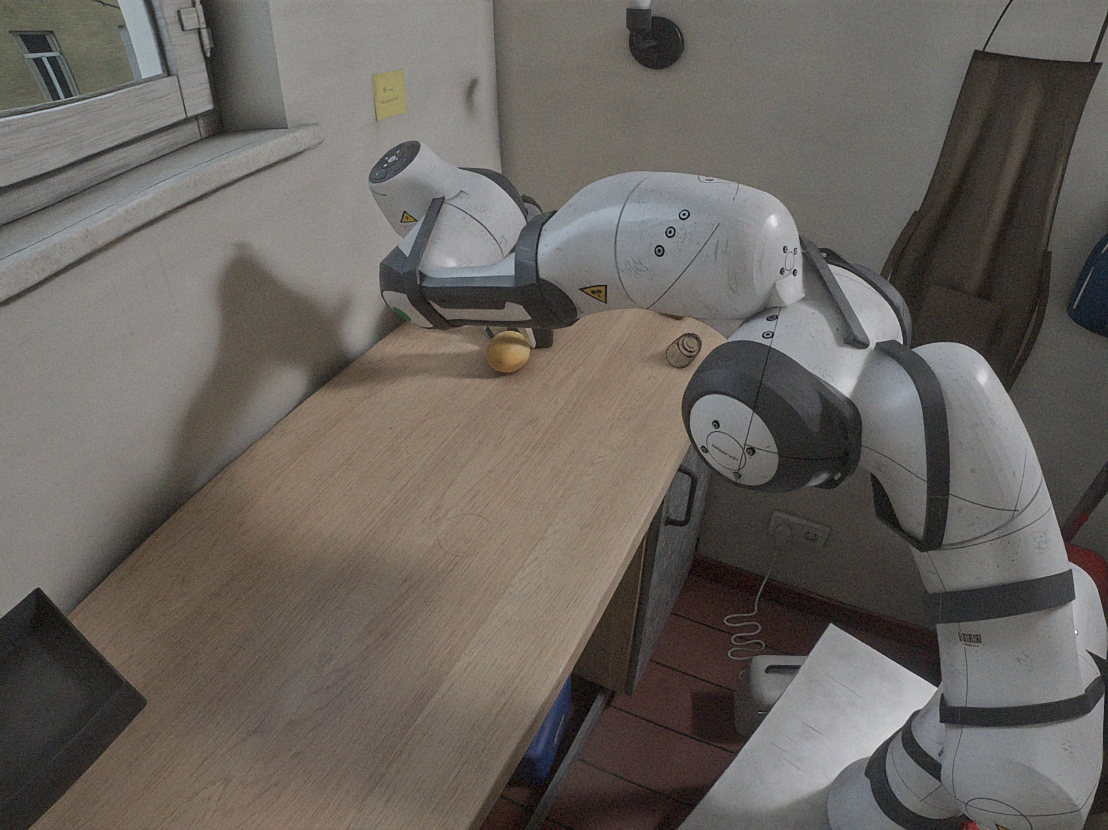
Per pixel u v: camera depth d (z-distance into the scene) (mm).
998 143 752
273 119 747
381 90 875
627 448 827
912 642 1496
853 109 876
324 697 553
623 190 434
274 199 771
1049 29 662
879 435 352
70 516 604
